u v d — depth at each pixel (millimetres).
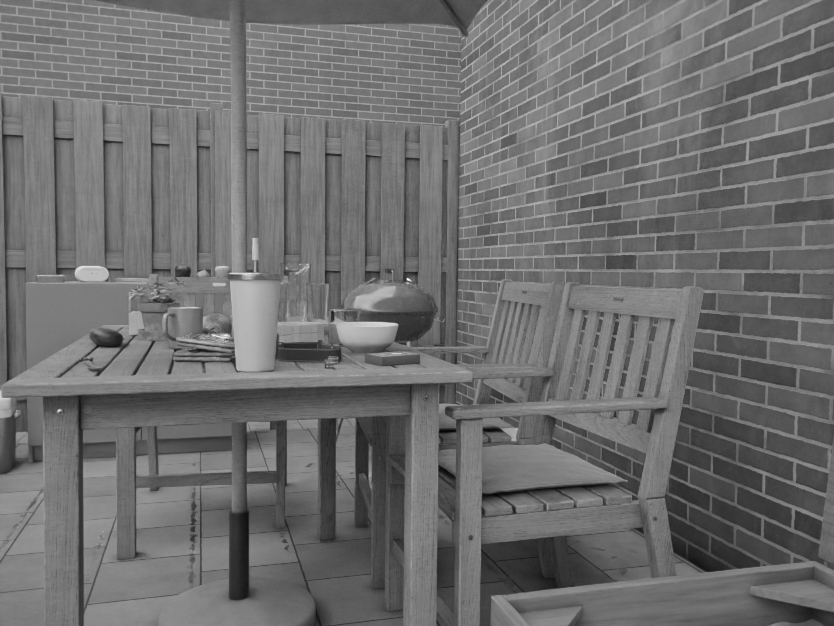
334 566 2371
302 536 2632
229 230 4227
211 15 2632
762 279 2124
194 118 4145
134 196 4082
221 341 1552
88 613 2044
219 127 4183
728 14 2261
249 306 1367
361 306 3518
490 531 1594
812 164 1954
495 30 4017
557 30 3326
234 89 1893
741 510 2211
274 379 1328
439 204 4556
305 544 2557
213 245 4222
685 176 2456
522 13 3683
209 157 4208
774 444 2084
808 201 1966
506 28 3874
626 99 2792
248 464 3589
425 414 1461
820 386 1931
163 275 4175
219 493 3125
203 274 3952
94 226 4036
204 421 1363
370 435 2279
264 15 2671
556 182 3336
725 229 2271
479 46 4246
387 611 2065
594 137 3016
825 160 1914
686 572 2363
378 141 4449
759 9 2138
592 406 1608
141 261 4110
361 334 1660
